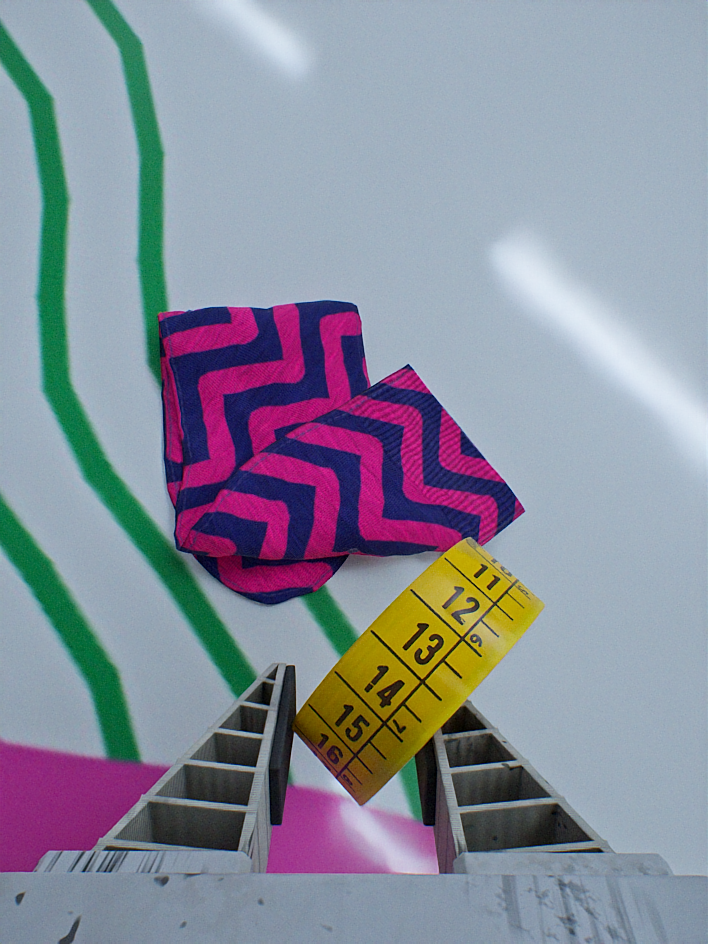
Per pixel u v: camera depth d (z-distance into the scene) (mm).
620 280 263
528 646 217
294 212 243
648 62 298
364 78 265
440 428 229
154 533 204
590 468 239
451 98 271
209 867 87
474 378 239
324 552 203
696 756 219
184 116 244
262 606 205
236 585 203
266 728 122
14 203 223
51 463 203
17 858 176
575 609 224
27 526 197
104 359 215
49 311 216
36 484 201
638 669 223
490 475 227
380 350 235
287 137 251
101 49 245
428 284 246
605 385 249
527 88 280
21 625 190
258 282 233
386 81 267
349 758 121
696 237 277
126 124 239
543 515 231
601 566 230
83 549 199
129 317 220
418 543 208
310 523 200
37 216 223
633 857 89
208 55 253
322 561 209
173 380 211
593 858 89
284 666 144
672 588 233
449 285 247
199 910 65
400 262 246
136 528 203
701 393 257
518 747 208
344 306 226
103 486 205
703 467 248
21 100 233
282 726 125
